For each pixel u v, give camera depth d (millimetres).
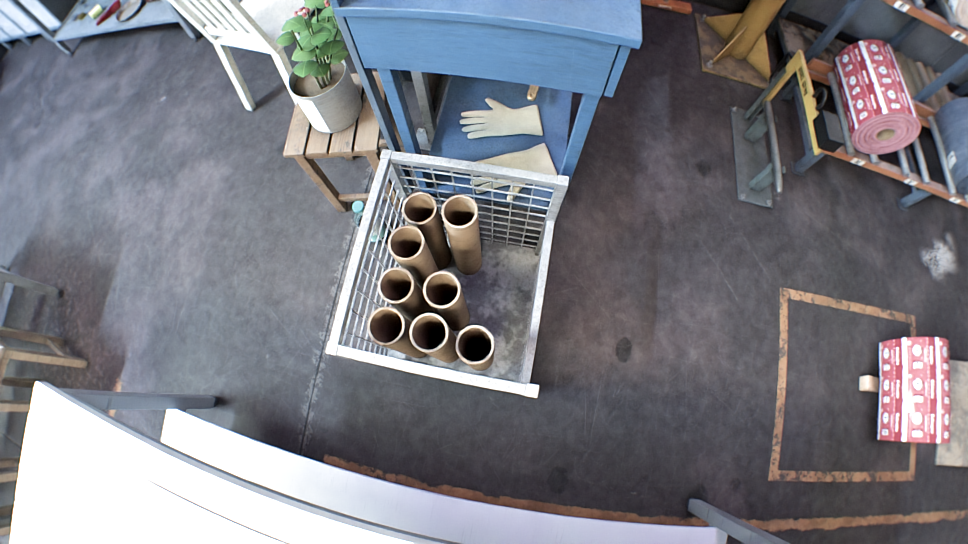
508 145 1288
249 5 1382
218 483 611
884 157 1593
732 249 1477
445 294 1156
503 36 606
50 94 1956
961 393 1192
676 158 1597
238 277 1508
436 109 1529
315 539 585
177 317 1468
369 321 909
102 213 1634
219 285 1501
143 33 2024
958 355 1281
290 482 1074
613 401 1338
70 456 617
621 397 1341
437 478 1285
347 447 1319
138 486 605
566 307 1437
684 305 1423
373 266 1503
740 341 1374
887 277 1413
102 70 1959
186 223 1589
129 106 1831
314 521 594
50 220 1646
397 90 808
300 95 1019
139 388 1384
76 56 2046
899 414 1073
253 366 1406
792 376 1324
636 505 1231
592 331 1410
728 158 1595
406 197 1123
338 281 1490
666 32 1814
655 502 1230
